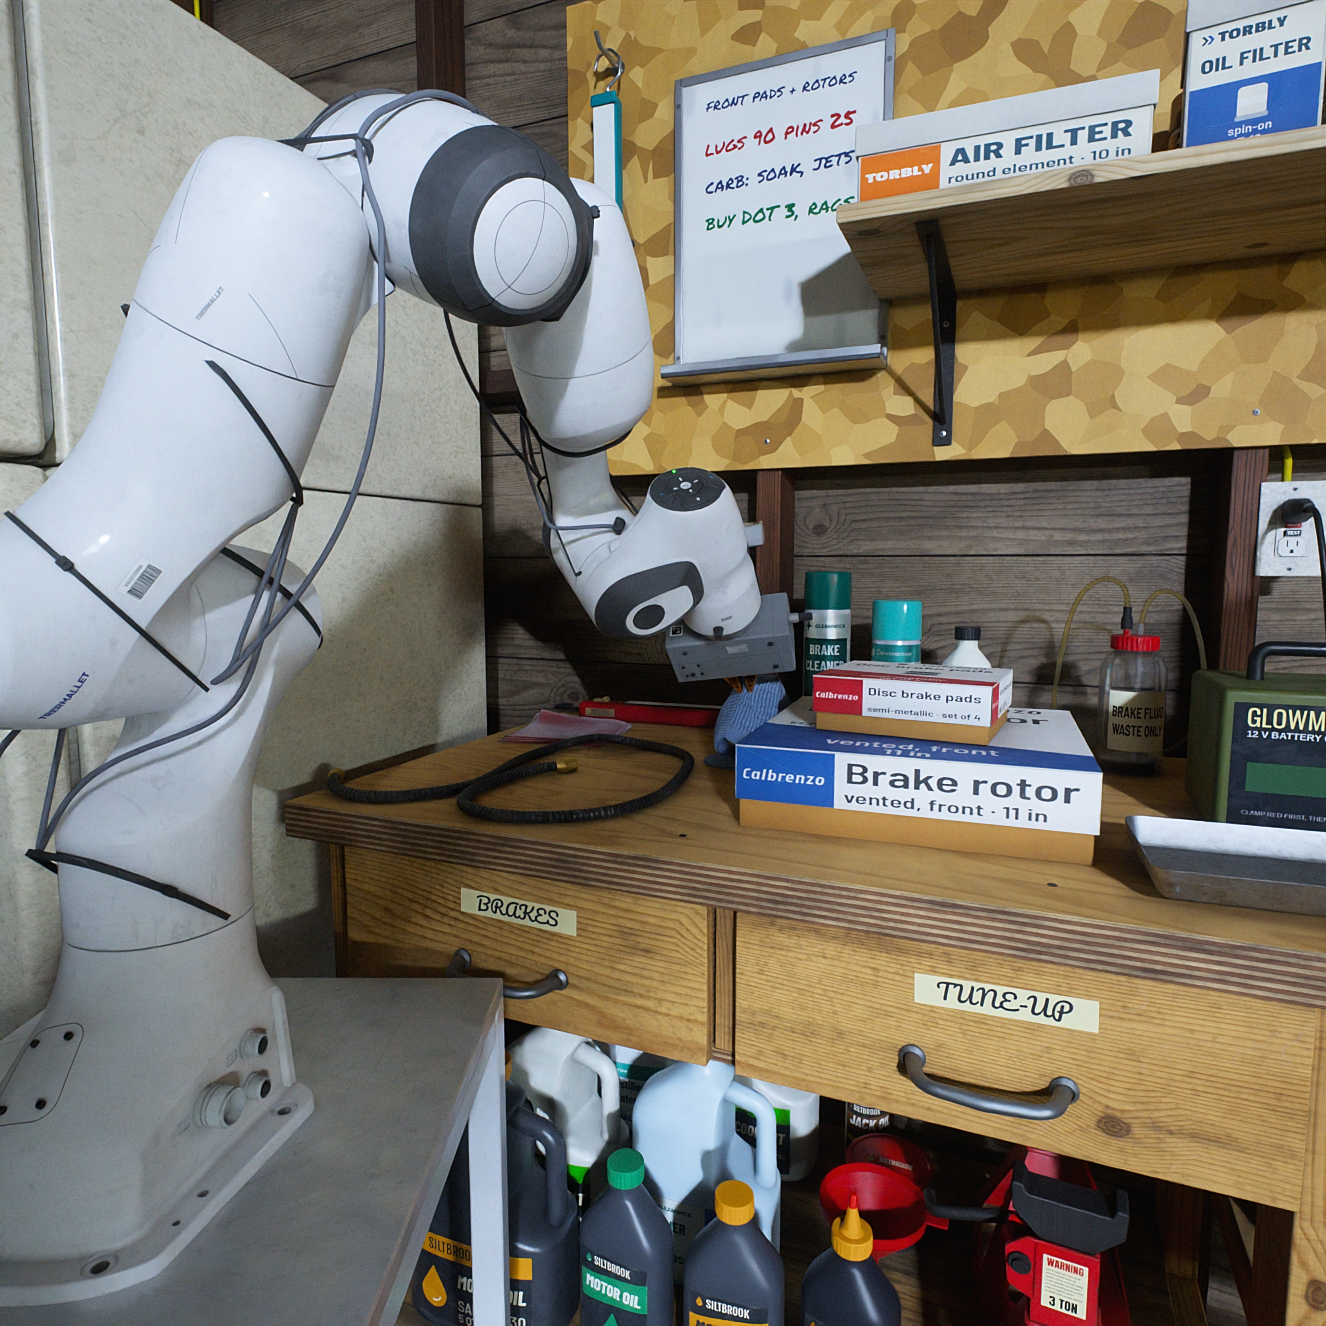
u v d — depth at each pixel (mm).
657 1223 878
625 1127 1116
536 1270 911
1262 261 1005
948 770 732
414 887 863
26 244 719
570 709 1374
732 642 928
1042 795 707
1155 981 603
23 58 721
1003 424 1131
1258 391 1018
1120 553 1181
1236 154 762
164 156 828
